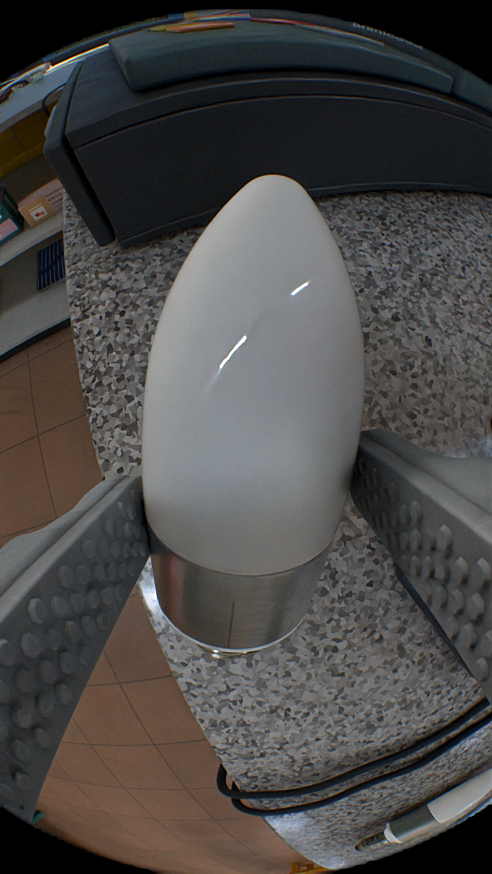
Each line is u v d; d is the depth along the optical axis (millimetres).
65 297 1077
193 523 59
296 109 102
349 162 143
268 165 138
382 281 166
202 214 163
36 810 743
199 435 52
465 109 83
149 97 81
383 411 155
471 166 140
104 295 172
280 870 619
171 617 81
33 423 1137
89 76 101
